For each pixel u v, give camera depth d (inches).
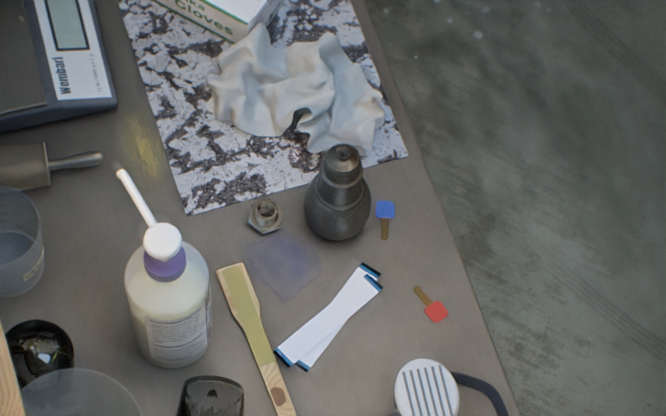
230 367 75.37
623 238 116.51
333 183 72.82
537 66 121.18
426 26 122.27
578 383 112.79
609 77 120.91
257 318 75.89
